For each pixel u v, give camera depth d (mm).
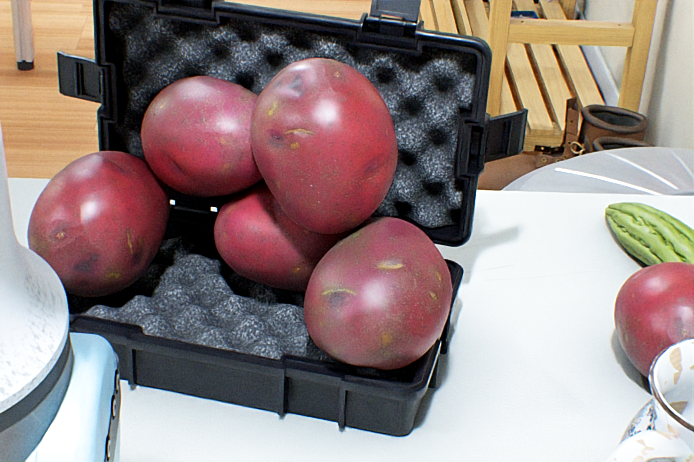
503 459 691
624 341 736
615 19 2695
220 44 766
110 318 740
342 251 684
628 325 729
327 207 676
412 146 766
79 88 813
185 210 819
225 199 810
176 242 805
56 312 403
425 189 785
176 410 712
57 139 2543
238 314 752
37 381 389
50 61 2841
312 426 706
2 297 380
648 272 743
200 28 773
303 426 706
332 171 664
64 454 402
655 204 926
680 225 828
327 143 659
